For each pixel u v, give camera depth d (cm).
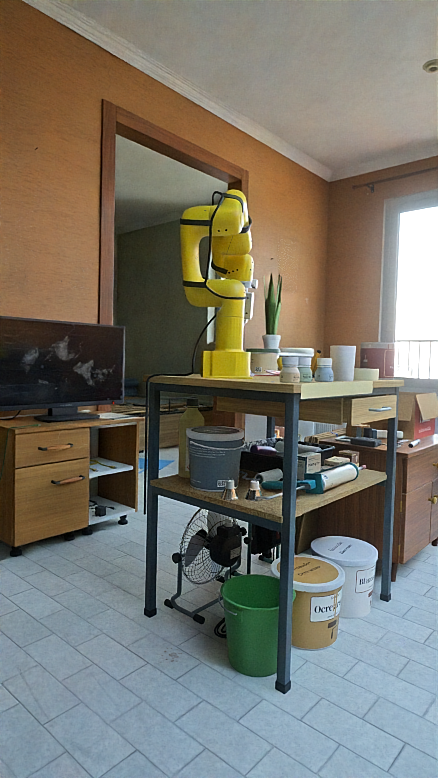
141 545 207.0
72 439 202.7
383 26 234.1
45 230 227.8
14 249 217.2
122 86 256.3
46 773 93.1
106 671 123.6
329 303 423.2
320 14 227.1
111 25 238.4
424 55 255.3
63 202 234.0
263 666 122.2
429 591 171.8
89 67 241.1
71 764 95.3
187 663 127.7
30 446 188.9
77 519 206.3
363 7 221.9
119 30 241.9
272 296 335.1
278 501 128.7
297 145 365.6
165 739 102.1
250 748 100.3
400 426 202.5
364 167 396.8
